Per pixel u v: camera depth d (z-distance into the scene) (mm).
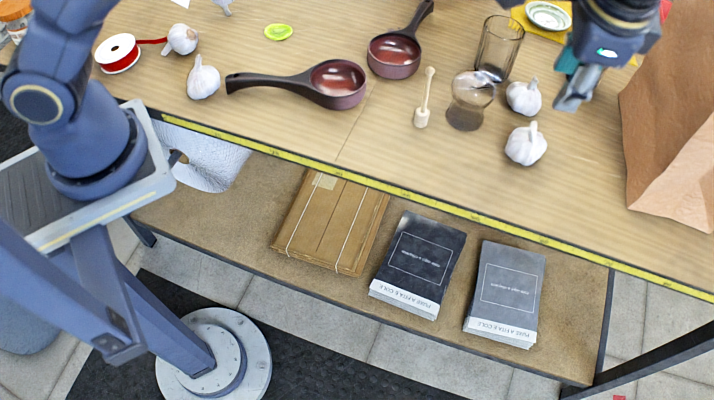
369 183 636
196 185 1188
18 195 485
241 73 674
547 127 678
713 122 427
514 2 349
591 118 693
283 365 1340
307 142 652
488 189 614
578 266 1280
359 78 703
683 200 567
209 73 670
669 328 1391
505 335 1130
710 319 1401
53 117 391
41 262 289
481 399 1289
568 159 645
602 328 1193
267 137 656
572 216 592
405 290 1191
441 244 1264
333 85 707
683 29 496
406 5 840
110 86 719
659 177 533
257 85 681
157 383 1292
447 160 639
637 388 1285
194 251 1542
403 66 697
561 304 1217
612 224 586
